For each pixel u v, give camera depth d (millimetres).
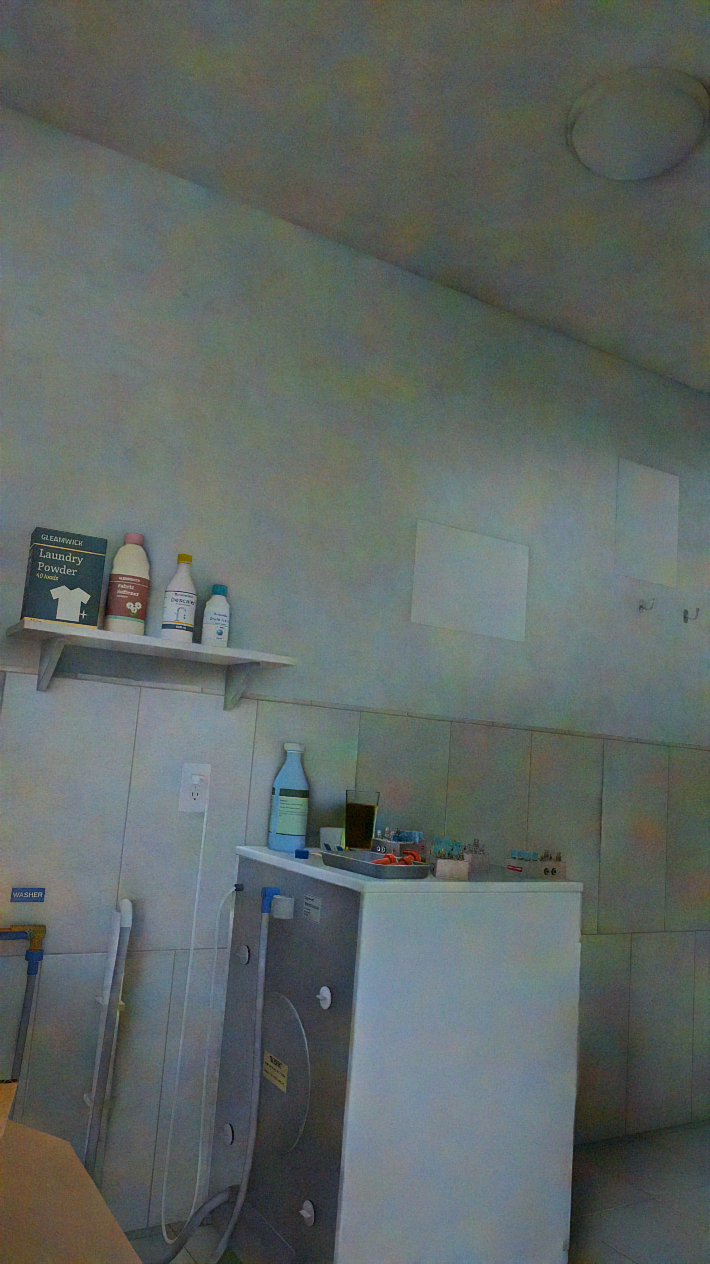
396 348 2621
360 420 2535
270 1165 1833
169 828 2151
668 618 3117
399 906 1707
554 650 2835
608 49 1810
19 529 2038
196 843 2181
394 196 2325
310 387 2461
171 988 2122
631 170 2041
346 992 1682
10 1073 1928
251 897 2078
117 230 2217
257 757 2282
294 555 2392
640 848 2946
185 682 2208
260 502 2354
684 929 3019
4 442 2038
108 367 2176
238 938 2106
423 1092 1699
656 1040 2910
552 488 2890
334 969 1729
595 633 2933
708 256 2481
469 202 2327
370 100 1998
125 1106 2044
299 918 1873
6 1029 1931
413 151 2151
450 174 2224
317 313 2493
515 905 1849
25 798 1990
